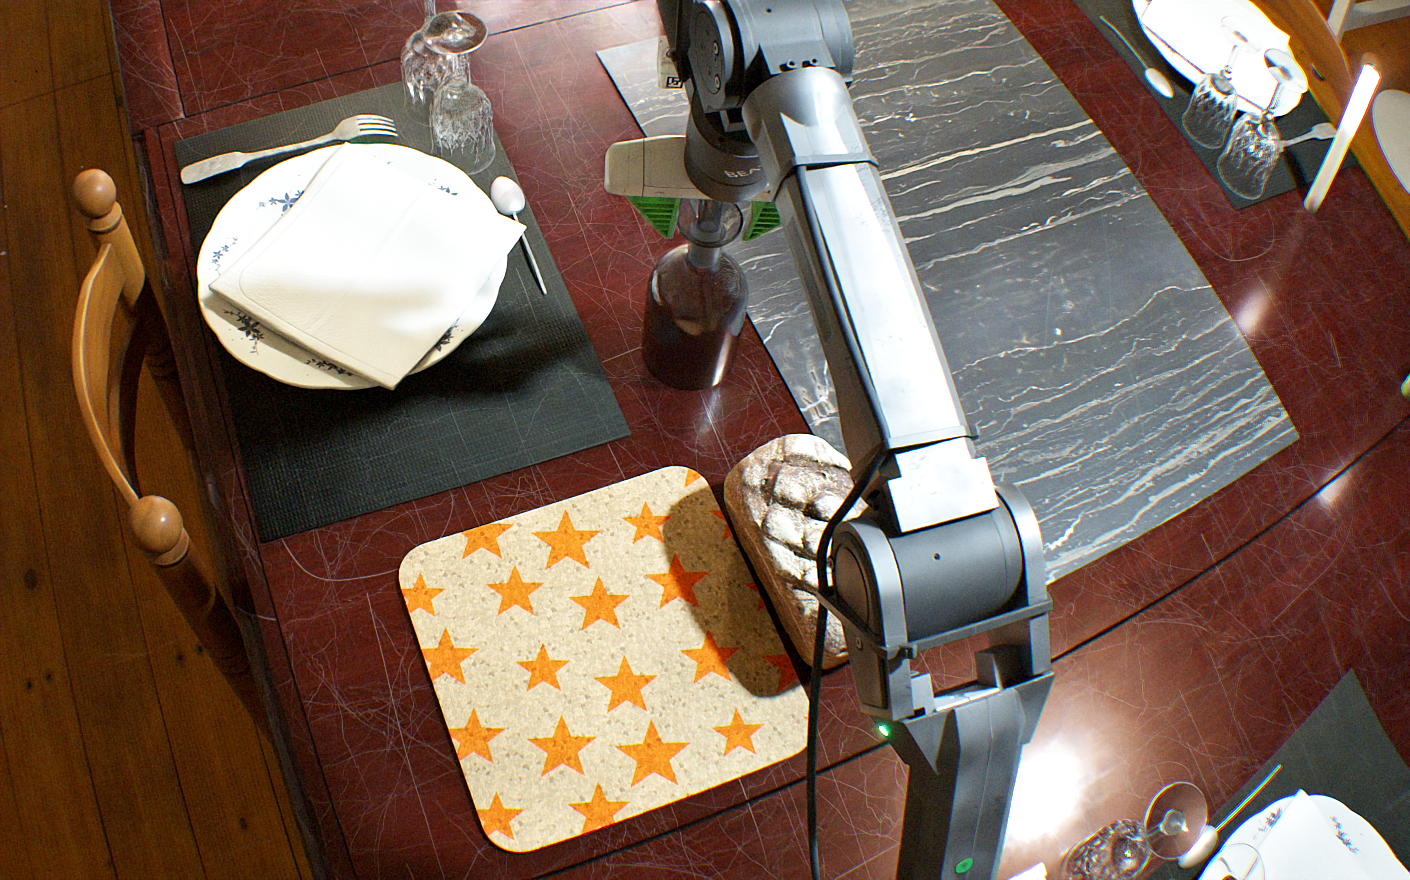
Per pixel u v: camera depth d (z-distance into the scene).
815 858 0.583
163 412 1.916
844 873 0.770
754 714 0.841
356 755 0.841
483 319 1.023
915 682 0.496
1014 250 1.073
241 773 1.577
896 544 0.493
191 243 1.118
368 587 0.918
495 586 0.910
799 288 1.057
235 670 1.048
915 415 0.512
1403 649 0.791
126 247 1.086
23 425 1.911
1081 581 0.884
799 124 0.573
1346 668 0.795
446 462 0.974
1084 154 1.142
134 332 1.144
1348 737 0.753
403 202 1.098
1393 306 1.017
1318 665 0.803
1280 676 0.806
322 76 1.238
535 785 0.820
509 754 0.834
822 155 0.560
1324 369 0.979
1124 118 1.175
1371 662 0.792
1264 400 0.962
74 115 2.319
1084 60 1.228
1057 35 1.251
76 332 0.996
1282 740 0.770
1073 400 0.978
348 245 1.084
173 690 1.649
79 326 1.000
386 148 1.139
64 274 2.088
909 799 0.512
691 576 0.907
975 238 1.083
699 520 0.934
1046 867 0.751
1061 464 0.943
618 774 0.822
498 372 1.021
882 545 0.492
